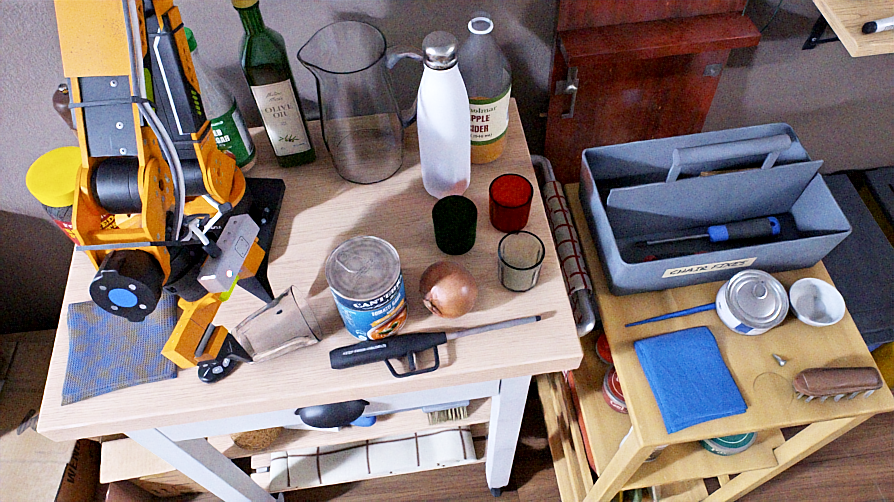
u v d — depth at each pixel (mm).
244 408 797
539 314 837
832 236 869
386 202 941
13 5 871
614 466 990
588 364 1203
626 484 1086
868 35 903
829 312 907
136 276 614
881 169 1420
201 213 760
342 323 837
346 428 1189
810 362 878
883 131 1376
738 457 1106
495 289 859
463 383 829
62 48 598
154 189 626
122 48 598
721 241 969
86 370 802
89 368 804
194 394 790
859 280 1261
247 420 893
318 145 1003
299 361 810
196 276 697
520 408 1016
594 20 991
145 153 621
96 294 623
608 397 1140
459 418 1194
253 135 1017
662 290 943
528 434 1638
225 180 826
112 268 604
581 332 903
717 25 989
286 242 907
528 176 960
